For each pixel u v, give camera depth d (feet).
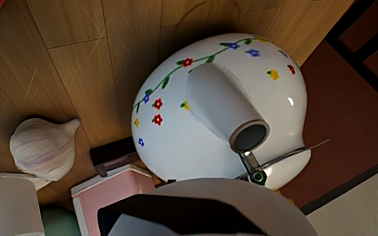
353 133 3.235
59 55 0.577
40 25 0.492
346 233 2.585
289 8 0.794
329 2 0.859
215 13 0.676
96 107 0.823
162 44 0.695
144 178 1.544
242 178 0.384
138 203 0.225
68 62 0.607
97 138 1.013
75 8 0.494
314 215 2.623
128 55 0.676
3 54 0.511
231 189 0.256
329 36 2.397
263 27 0.827
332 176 2.881
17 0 0.432
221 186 0.262
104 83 0.735
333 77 3.670
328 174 2.885
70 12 0.497
